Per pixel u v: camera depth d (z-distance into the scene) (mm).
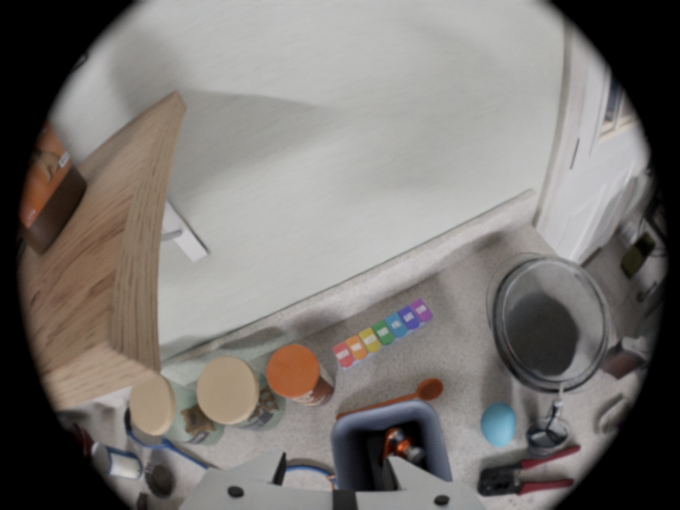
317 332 563
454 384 448
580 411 337
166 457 437
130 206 92
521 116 388
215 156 279
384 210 431
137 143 140
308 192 360
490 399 414
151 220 107
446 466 267
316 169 341
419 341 510
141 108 205
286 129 290
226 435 463
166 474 410
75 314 65
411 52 267
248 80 236
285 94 262
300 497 79
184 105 220
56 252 97
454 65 292
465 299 536
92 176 142
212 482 77
